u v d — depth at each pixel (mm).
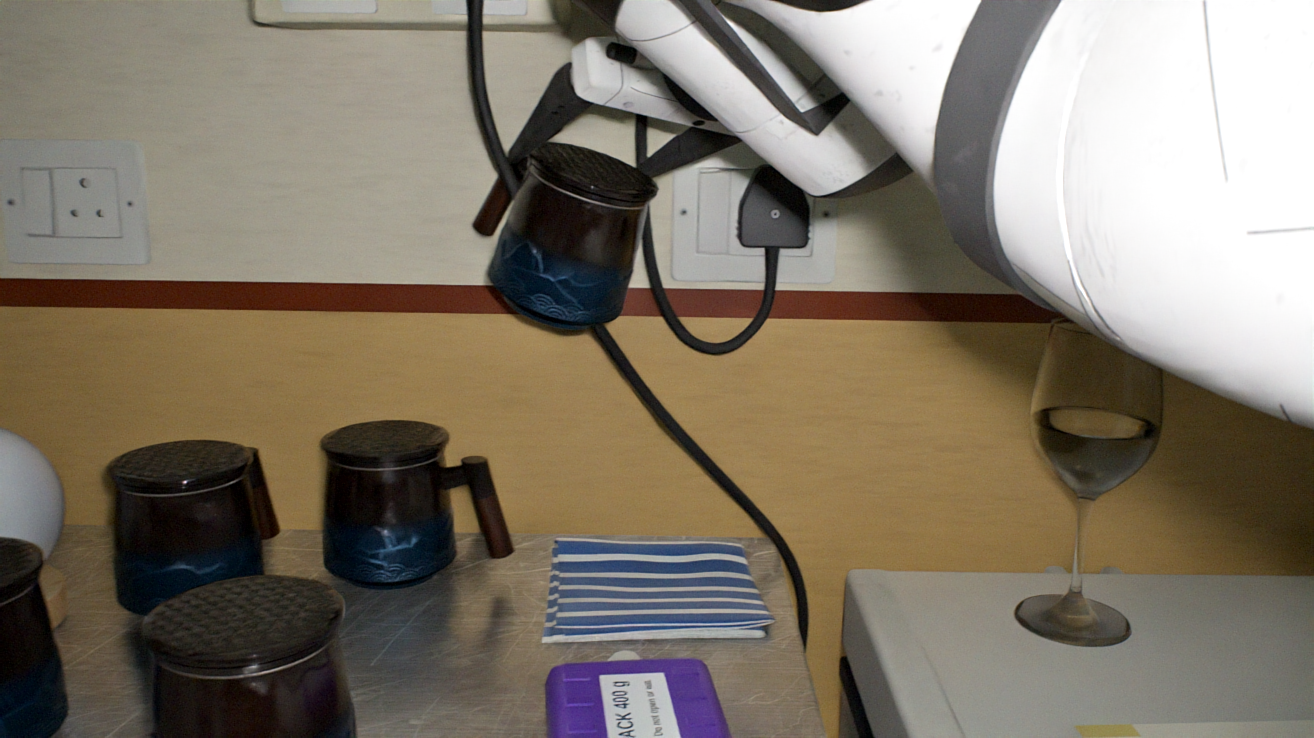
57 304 851
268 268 844
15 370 863
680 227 828
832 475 881
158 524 686
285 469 881
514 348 858
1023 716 643
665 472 881
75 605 738
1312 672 696
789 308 850
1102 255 223
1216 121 188
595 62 605
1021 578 832
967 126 250
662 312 810
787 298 848
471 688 645
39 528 674
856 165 456
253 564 729
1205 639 739
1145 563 898
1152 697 665
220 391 867
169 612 504
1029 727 631
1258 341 193
